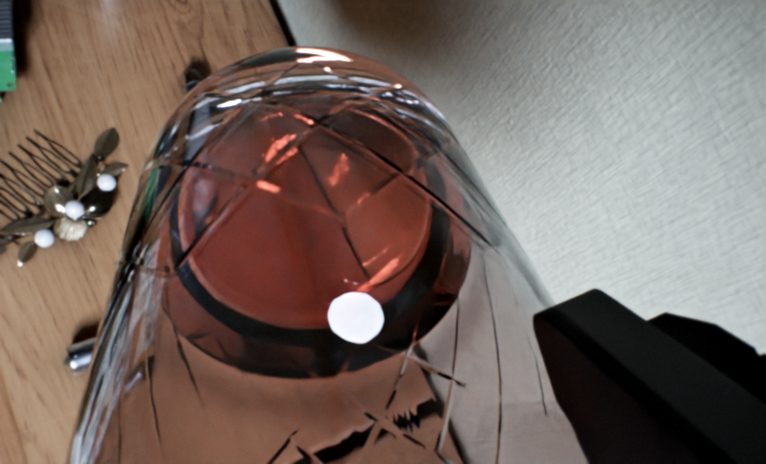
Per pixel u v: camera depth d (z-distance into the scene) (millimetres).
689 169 219
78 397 321
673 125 220
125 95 394
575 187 268
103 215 355
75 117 378
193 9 435
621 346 54
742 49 191
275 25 453
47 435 310
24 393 314
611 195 252
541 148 279
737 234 209
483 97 304
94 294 343
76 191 361
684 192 223
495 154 307
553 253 290
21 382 315
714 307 224
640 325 56
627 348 54
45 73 382
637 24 221
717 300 223
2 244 335
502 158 304
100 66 396
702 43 202
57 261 343
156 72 407
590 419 61
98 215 355
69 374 324
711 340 57
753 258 206
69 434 313
